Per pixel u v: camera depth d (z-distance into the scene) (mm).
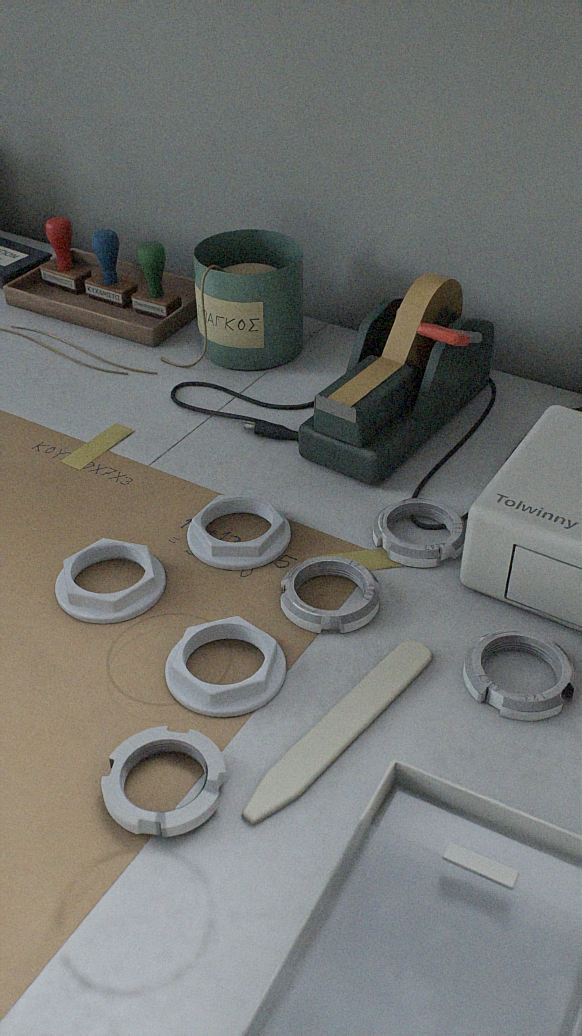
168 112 848
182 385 775
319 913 418
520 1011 386
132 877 443
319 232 831
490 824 458
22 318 872
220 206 873
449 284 697
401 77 718
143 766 490
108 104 879
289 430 713
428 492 666
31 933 422
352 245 820
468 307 792
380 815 463
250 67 781
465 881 430
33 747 500
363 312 851
